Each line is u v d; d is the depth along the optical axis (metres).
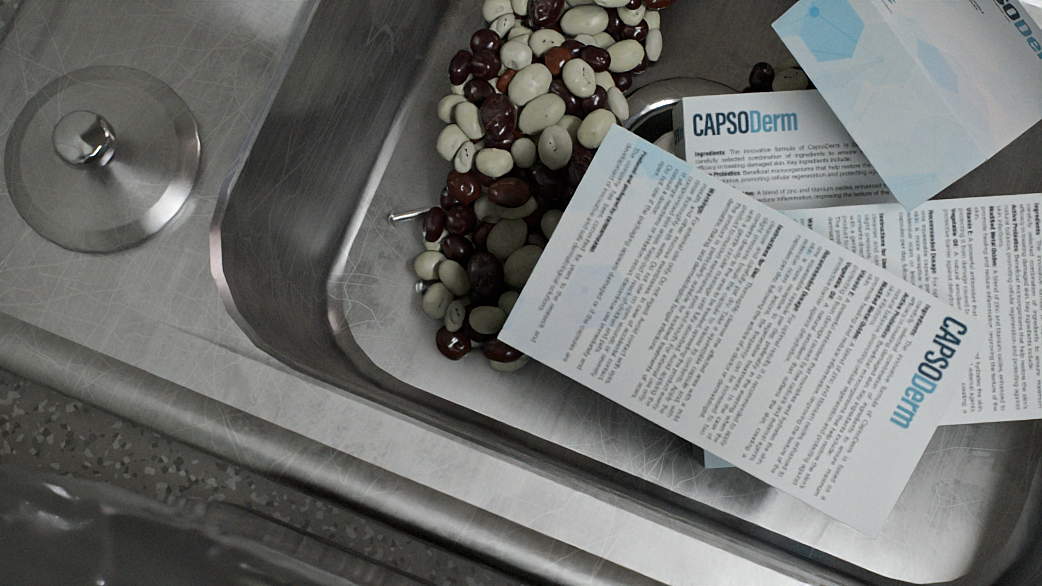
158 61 0.439
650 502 0.452
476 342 0.534
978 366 0.467
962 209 0.466
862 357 0.432
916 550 0.528
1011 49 0.503
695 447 0.525
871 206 0.465
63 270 0.425
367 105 0.528
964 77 0.452
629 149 0.429
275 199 0.472
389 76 0.541
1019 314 0.467
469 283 0.528
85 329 0.421
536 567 0.405
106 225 0.421
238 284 0.443
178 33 0.441
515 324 0.430
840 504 0.433
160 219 0.423
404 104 0.564
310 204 0.507
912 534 0.530
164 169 0.424
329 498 0.410
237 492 0.413
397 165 0.560
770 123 0.498
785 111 0.498
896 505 0.532
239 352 0.420
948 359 0.432
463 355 0.530
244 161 0.436
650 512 0.411
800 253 0.431
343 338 0.544
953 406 0.467
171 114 0.429
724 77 0.568
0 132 0.434
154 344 0.420
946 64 0.447
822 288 0.431
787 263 0.431
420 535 0.408
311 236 0.521
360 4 0.482
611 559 0.407
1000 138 0.444
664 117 0.564
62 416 0.418
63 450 0.416
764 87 0.551
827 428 0.432
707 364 0.431
